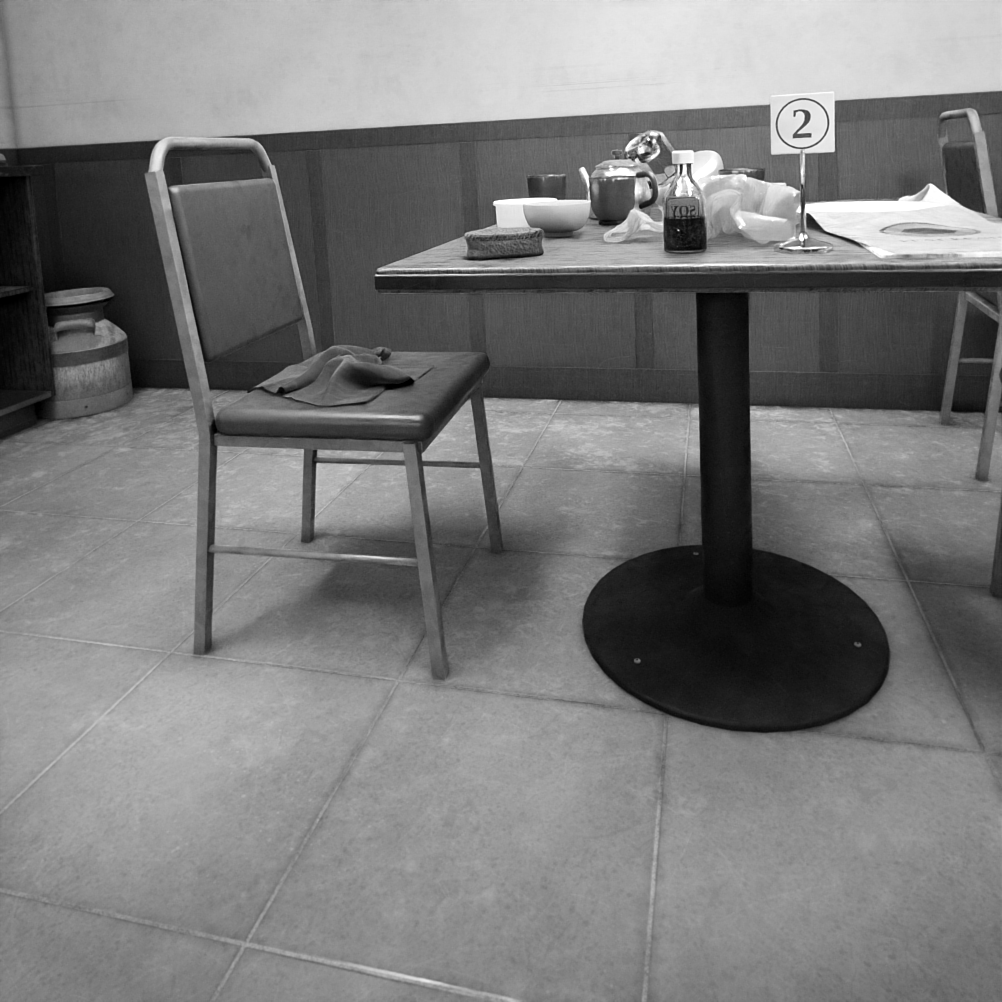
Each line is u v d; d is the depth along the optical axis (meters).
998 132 2.340
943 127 2.234
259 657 1.396
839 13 2.411
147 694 1.311
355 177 2.848
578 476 2.105
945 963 0.826
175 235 1.356
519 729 1.191
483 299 2.785
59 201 3.166
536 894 0.925
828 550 1.666
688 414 2.548
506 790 1.078
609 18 2.576
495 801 1.061
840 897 0.904
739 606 1.379
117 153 3.073
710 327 1.336
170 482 2.196
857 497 1.904
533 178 1.712
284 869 0.974
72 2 3.052
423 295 2.839
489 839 1.002
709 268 0.921
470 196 2.751
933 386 2.463
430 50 2.733
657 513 1.871
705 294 1.335
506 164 2.709
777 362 2.570
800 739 1.145
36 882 0.972
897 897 0.901
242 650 1.418
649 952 0.852
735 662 1.284
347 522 1.901
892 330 2.475
